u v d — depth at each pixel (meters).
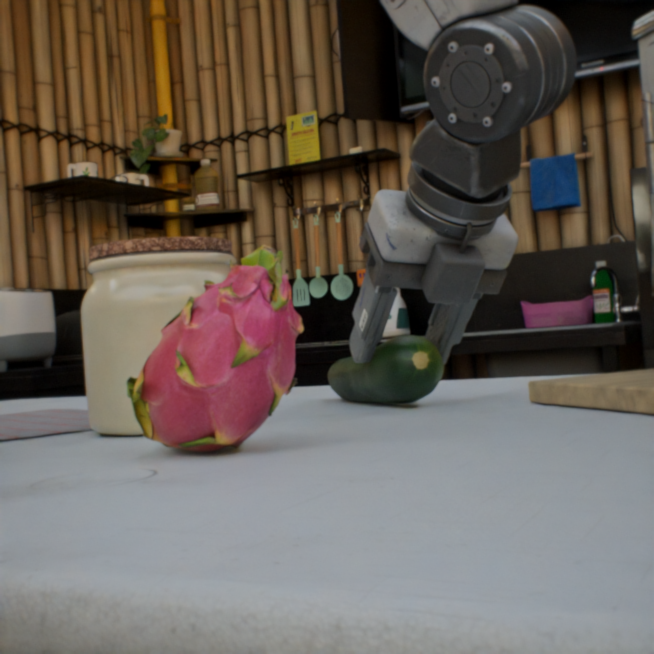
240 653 0.201
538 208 3.173
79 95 3.549
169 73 4.097
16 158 3.232
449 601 0.187
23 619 0.234
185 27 3.995
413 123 3.519
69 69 3.527
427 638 0.181
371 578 0.208
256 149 3.833
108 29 3.754
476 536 0.241
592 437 0.421
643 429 0.436
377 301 0.616
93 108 3.614
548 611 0.177
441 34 0.512
